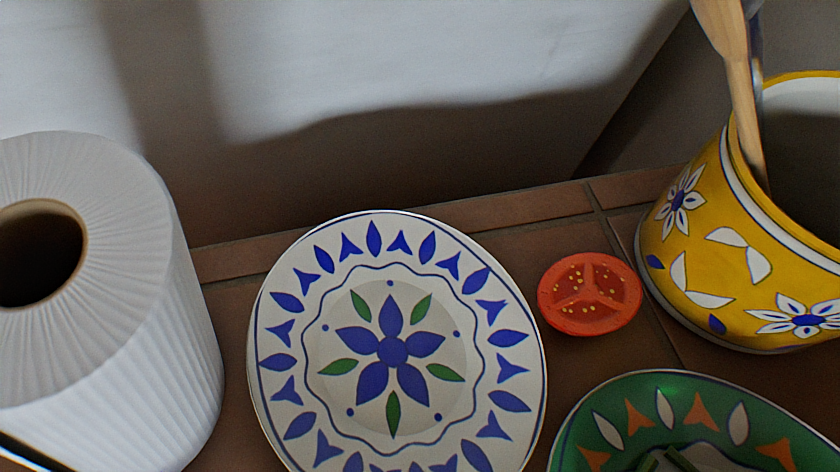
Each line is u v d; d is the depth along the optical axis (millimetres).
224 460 427
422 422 435
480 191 777
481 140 677
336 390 444
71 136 293
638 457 425
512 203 528
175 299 272
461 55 551
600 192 534
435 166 703
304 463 411
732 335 450
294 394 436
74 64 467
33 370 240
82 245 309
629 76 631
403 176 708
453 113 623
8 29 429
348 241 492
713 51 620
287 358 448
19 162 286
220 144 586
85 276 258
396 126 622
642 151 744
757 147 373
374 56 528
